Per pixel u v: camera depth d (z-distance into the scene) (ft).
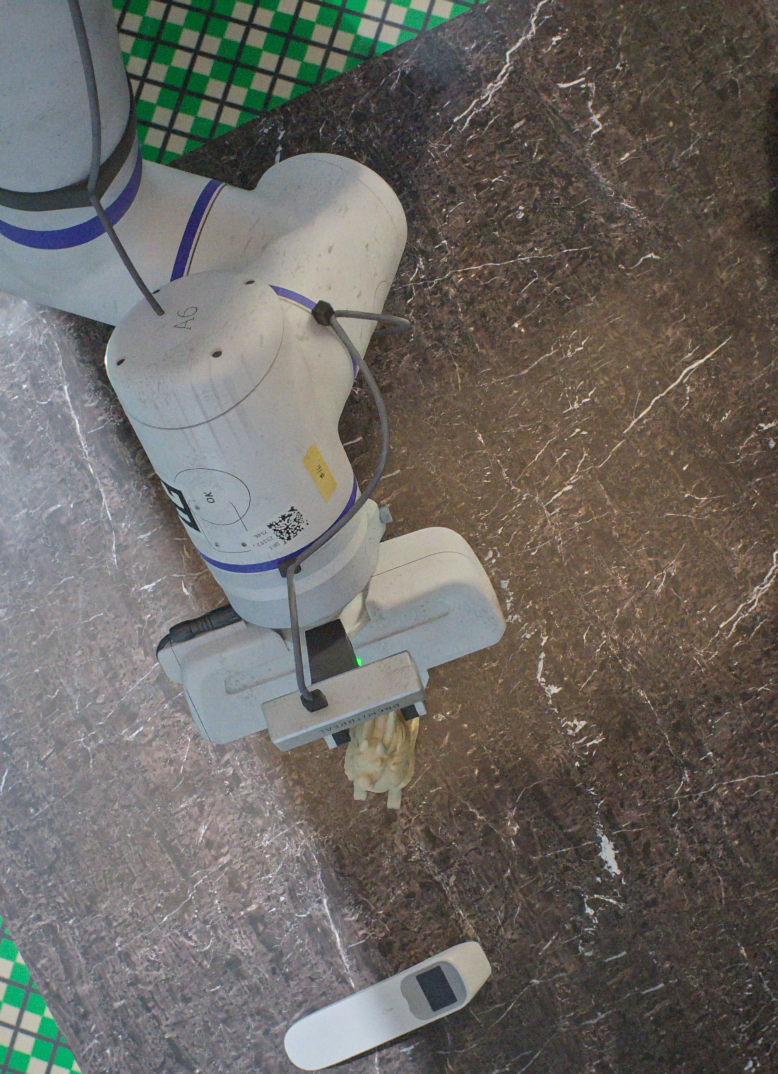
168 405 3.179
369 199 3.670
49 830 4.230
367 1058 4.180
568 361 4.251
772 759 4.188
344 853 4.207
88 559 4.261
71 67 2.814
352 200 3.641
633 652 4.211
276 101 4.308
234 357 3.156
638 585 4.219
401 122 4.293
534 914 4.186
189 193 3.569
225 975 4.200
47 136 2.968
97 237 3.411
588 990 4.172
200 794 4.224
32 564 4.264
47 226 3.299
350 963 4.193
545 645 4.218
